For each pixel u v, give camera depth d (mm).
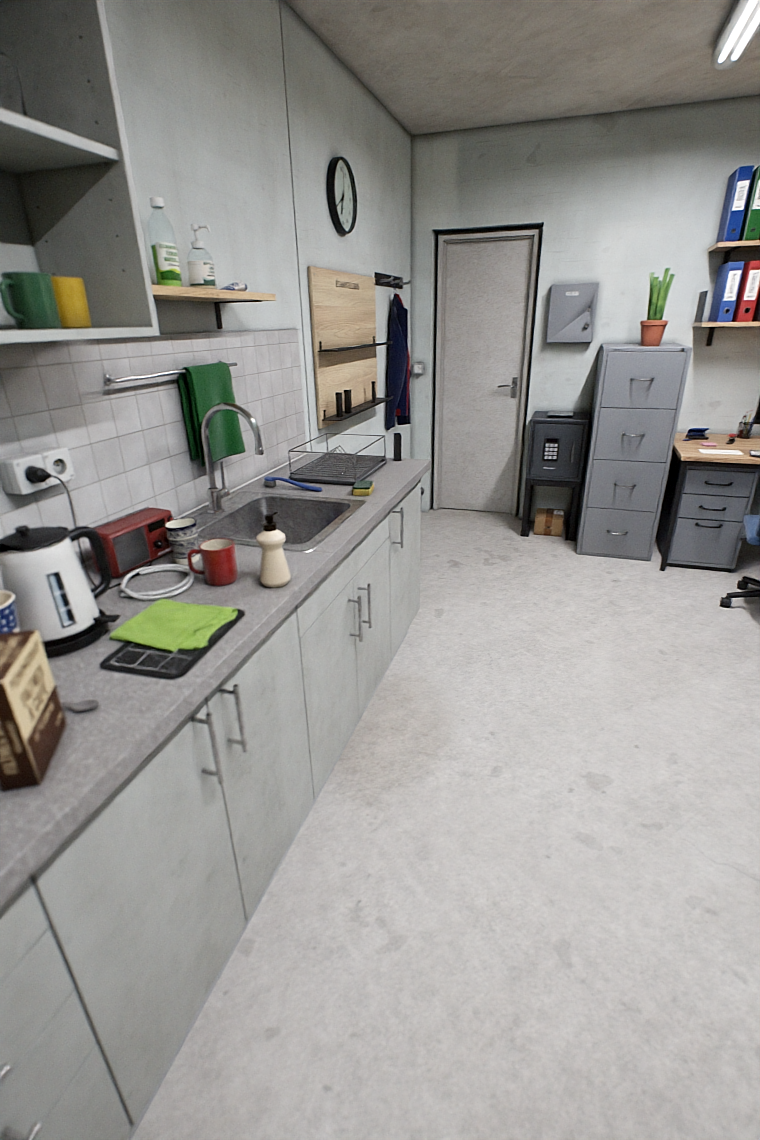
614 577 3483
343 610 1773
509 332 4101
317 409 2763
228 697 1169
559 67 2716
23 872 683
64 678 1012
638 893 1578
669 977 1376
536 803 1876
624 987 1358
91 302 1252
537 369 4015
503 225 3761
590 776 1982
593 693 2417
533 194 3611
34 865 698
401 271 3803
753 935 1466
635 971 1390
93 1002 883
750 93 3085
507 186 3637
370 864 1677
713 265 3473
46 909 775
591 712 2301
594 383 3938
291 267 2377
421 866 1668
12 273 1007
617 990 1352
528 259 3882
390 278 3394
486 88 2948
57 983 807
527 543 4032
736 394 3705
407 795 1917
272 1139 1117
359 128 2886
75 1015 849
